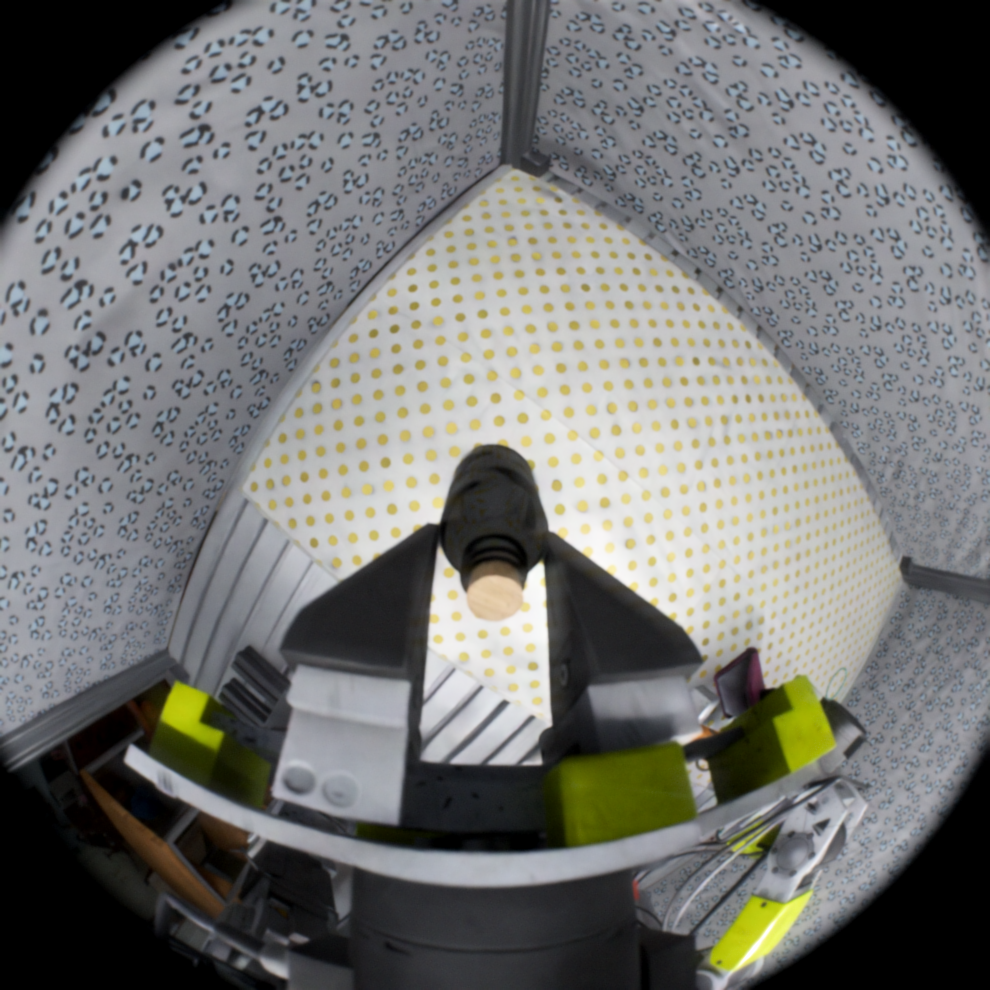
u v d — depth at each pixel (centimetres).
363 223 26.1
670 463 34.5
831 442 34.6
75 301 7.4
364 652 5.8
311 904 9.7
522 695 35.0
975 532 14.3
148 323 14.0
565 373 34.2
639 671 5.9
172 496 25.9
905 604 32.5
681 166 22.0
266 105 8.7
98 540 17.4
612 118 20.7
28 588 9.1
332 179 18.8
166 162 6.8
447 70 14.7
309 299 28.2
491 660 34.9
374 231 28.2
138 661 28.3
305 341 32.2
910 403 19.8
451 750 35.3
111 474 16.9
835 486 34.7
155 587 28.4
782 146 11.8
